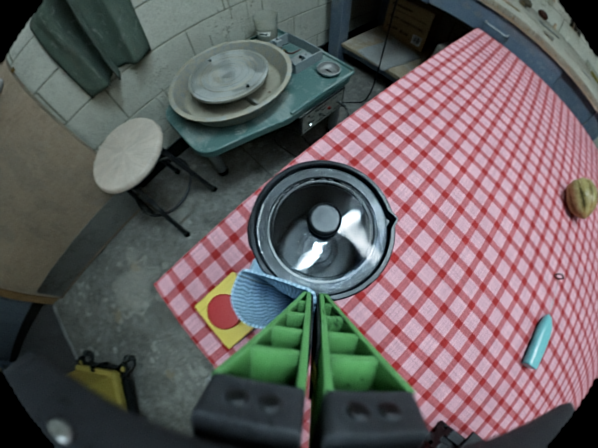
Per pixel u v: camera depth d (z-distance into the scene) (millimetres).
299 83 869
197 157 1242
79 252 940
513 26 503
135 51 626
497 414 244
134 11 530
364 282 147
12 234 539
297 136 1265
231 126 807
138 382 872
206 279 334
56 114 569
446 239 345
